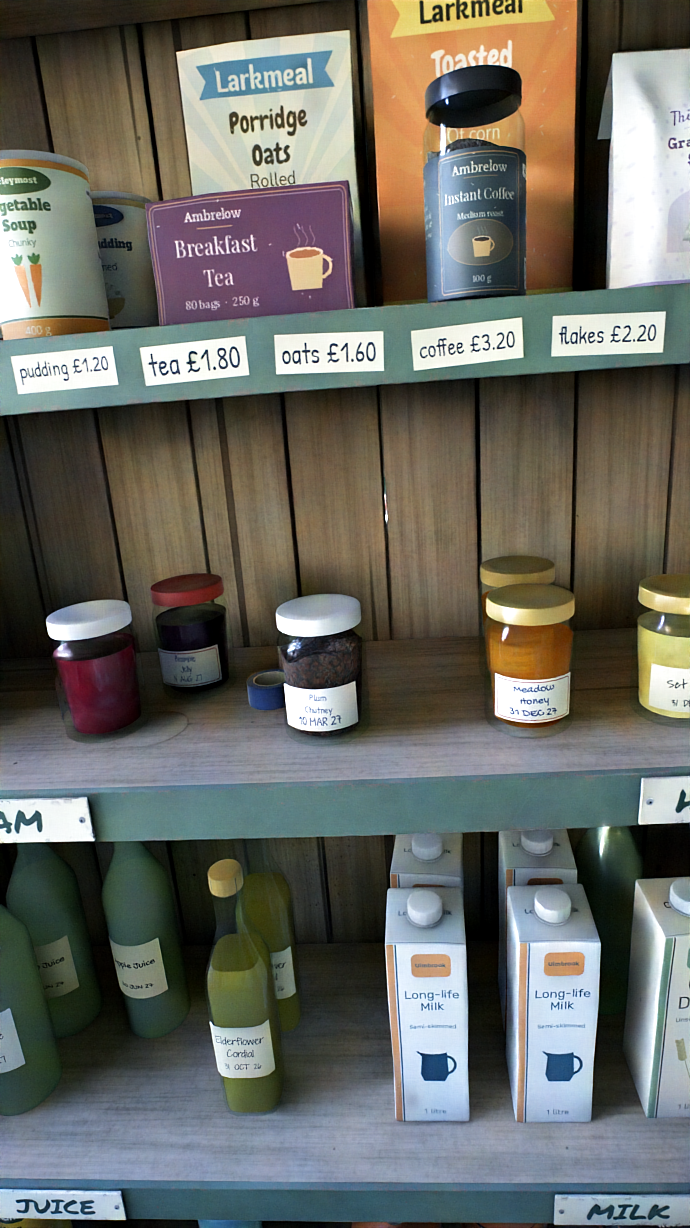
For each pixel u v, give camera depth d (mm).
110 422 686
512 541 699
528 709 499
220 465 693
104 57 593
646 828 792
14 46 593
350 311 375
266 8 576
